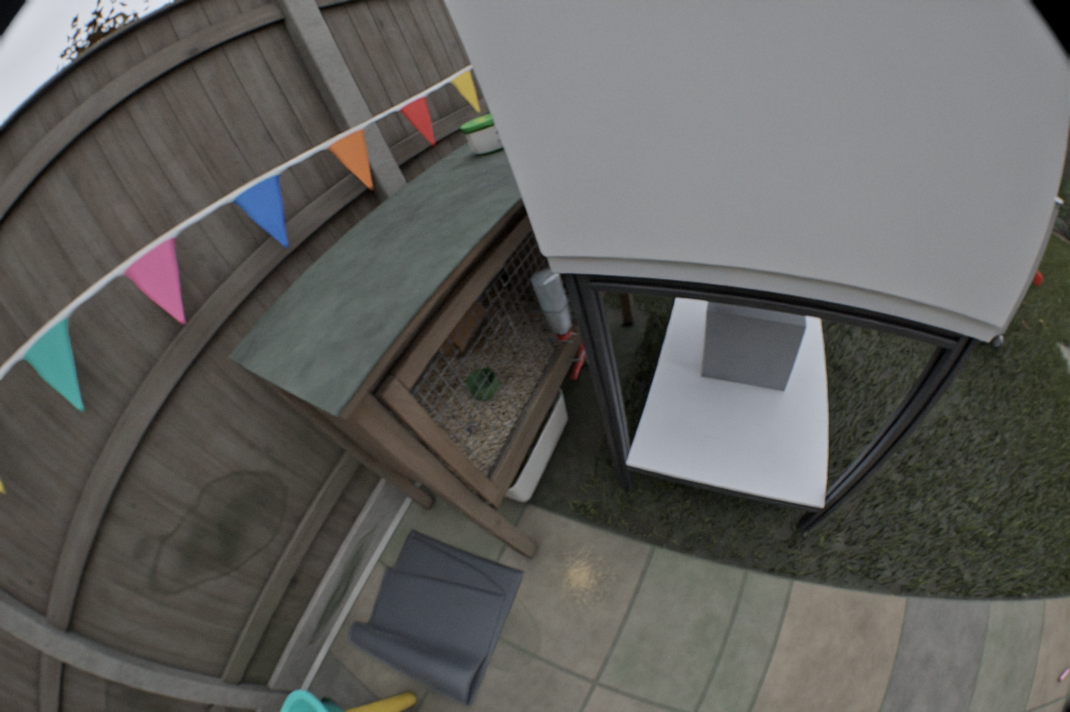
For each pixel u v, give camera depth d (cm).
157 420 56.6
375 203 102.6
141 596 47.1
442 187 81.2
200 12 29.9
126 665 33.1
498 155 86.5
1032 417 47.1
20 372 21.0
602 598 93.4
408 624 102.0
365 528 119.0
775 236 30.7
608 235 41.3
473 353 117.3
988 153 8.5
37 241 20.1
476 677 86.2
